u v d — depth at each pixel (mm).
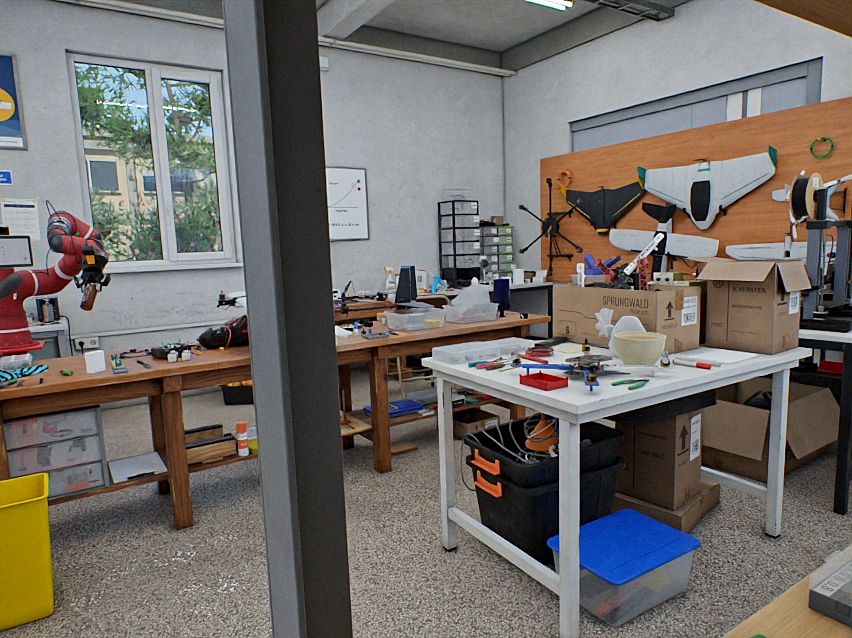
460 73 5920
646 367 1748
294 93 214
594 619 1787
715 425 2854
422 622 1802
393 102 5529
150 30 4345
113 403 4449
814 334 2389
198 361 2435
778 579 1958
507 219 6398
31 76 3976
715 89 4352
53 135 4077
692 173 4432
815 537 2217
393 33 5445
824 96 3729
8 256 2844
